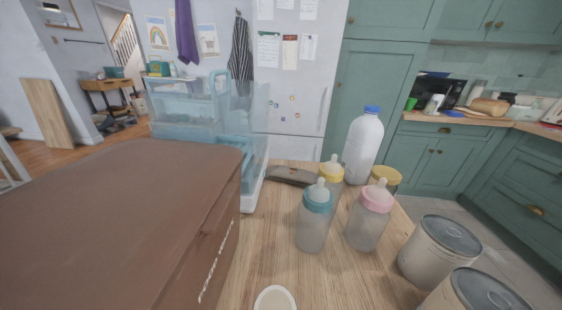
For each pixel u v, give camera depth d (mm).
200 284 180
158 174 202
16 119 2424
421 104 1501
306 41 1138
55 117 2244
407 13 1111
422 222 282
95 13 3190
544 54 1599
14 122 2451
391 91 1338
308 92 1290
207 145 276
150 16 1713
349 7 1115
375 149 480
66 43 2825
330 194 308
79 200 161
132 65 5612
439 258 257
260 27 1122
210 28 1719
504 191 1395
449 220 293
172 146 265
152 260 119
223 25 1699
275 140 1502
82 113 2345
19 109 2343
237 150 274
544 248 1159
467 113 1424
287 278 298
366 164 500
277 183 526
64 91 2166
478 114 1361
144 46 1847
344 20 1071
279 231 379
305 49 1160
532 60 1627
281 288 282
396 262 332
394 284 298
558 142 1135
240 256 327
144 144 266
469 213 1697
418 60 1221
